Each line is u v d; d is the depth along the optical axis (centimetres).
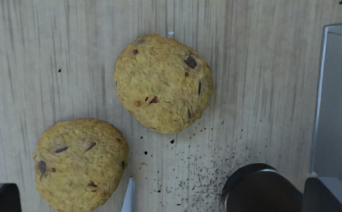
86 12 23.6
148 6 24.3
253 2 25.6
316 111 29.1
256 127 28.8
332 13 27.1
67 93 25.0
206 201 30.0
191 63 23.7
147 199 28.8
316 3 26.6
